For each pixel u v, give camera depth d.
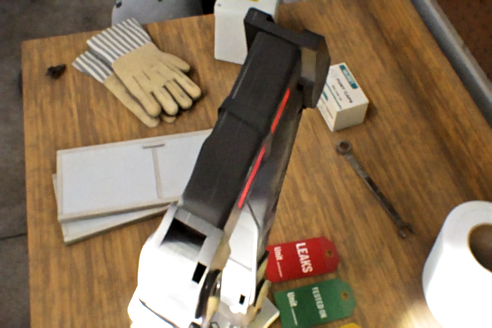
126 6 2.071
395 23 1.245
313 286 0.928
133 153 1.031
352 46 1.273
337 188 1.046
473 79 1.075
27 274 1.921
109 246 0.948
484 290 0.821
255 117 0.575
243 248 0.750
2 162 2.177
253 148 0.568
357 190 1.046
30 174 1.021
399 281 0.945
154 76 1.147
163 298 0.541
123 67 1.159
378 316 0.907
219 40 1.185
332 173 1.065
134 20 1.245
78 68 1.177
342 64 1.160
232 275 0.769
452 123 1.091
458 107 1.065
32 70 1.168
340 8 1.348
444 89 1.101
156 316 0.558
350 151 1.098
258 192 0.721
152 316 0.544
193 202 0.553
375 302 0.921
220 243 0.535
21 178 2.141
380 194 1.037
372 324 0.899
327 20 1.319
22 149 2.218
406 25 1.202
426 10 1.194
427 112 1.171
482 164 1.019
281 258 0.953
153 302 0.568
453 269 0.840
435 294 0.897
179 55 1.221
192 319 0.561
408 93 1.199
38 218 0.970
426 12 1.195
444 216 1.026
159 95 1.117
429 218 1.021
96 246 0.947
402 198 1.042
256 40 0.610
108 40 1.198
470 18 1.019
